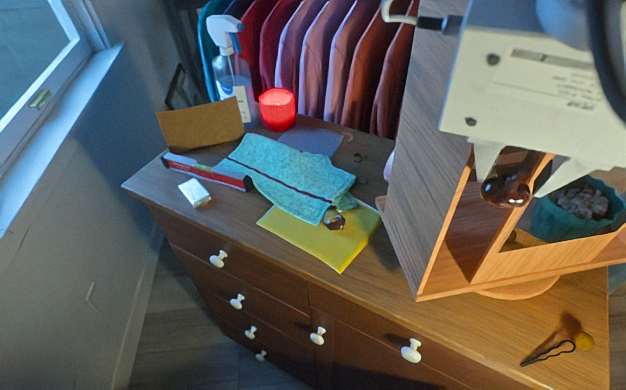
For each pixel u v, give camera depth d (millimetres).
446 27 194
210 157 821
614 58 112
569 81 174
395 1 886
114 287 1362
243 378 1366
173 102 2216
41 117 1130
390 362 750
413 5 822
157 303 1599
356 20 874
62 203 1113
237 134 851
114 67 1423
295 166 752
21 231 917
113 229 1398
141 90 1805
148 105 1874
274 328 988
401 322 546
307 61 896
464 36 175
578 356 490
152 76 1973
